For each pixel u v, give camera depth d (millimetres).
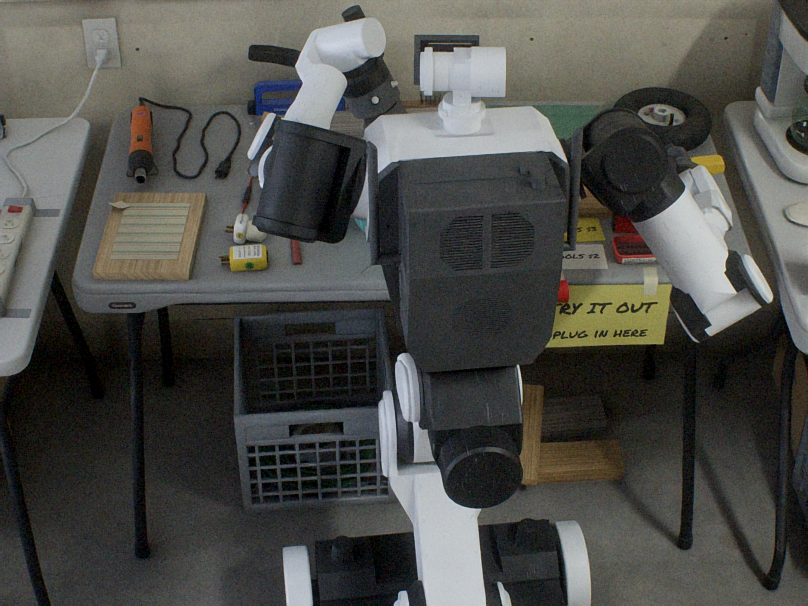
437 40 1882
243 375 3219
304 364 3246
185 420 3294
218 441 3240
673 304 2012
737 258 1985
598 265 2522
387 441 2461
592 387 3375
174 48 2929
